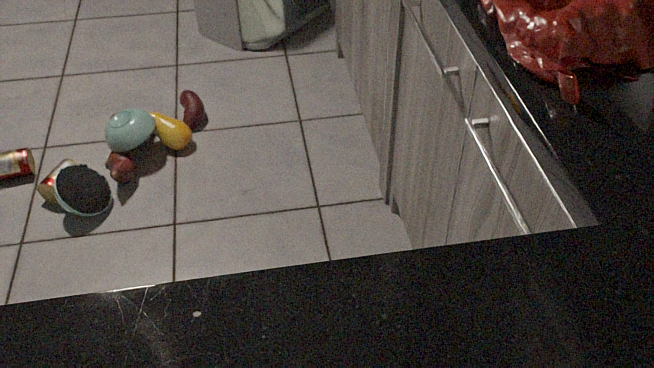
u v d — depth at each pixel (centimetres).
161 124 191.4
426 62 125.2
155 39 243.9
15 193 183.1
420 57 129.0
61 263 164.3
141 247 167.9
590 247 62.2
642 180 69.0
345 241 168.9
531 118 77.3
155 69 229.0
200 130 203.5
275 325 55.9
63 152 196.1
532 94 80.6
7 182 186.5
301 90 219.2
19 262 164.6
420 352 53.9
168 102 214.5
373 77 173.2
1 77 225.7
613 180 69.0
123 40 243.4
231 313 56.9
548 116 77.3
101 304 57.7
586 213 67.0
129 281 159.8
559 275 59.7
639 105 78.7
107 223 174.3
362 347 54.3
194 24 251.9
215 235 170.8
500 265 60.6
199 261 164.3
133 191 183.4
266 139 200.0
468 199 110.0
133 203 179.8
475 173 104.9
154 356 53.8
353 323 56.0
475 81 100.6
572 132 75.0
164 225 173.9
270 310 57.1
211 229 172.4
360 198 180.7
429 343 54.5
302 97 216.2
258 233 171.2
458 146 111.9
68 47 240.3
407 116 145.2
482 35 91.1
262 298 58.0
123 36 245.5
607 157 71.8
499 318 56.3
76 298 58.2
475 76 100.0
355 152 195.2
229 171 189.3
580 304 57.4
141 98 216.2
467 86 103.8
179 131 191.2
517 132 86.5
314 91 218.7
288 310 57.1
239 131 203.0
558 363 53.1
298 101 214.6
